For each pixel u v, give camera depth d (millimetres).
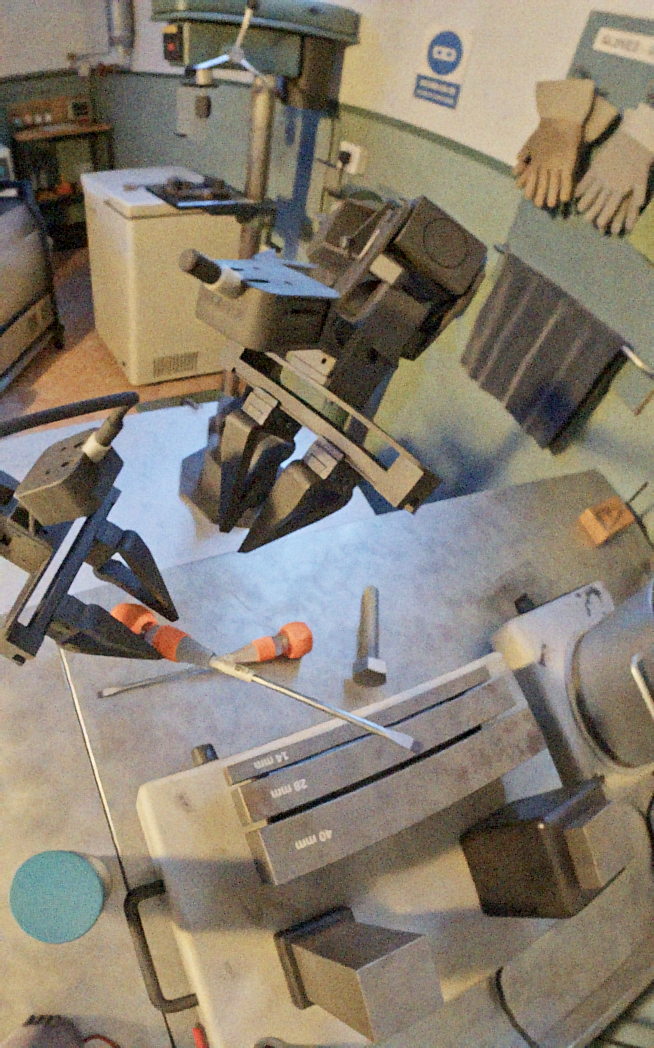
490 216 592
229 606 556
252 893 328
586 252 428
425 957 190
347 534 585
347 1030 271
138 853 452
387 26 448
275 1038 277
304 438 865
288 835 293
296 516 268
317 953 247
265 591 560
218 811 358
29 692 535
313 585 558
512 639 442
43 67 1810
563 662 410
